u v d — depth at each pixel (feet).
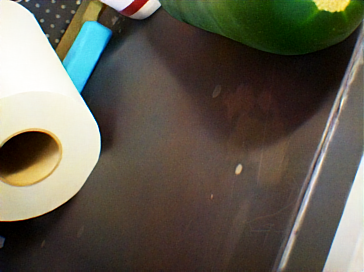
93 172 1.078
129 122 1.053
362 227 0.596
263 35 0.533
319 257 0.543
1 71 1.052
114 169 0.993
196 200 0.702
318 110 0.588
